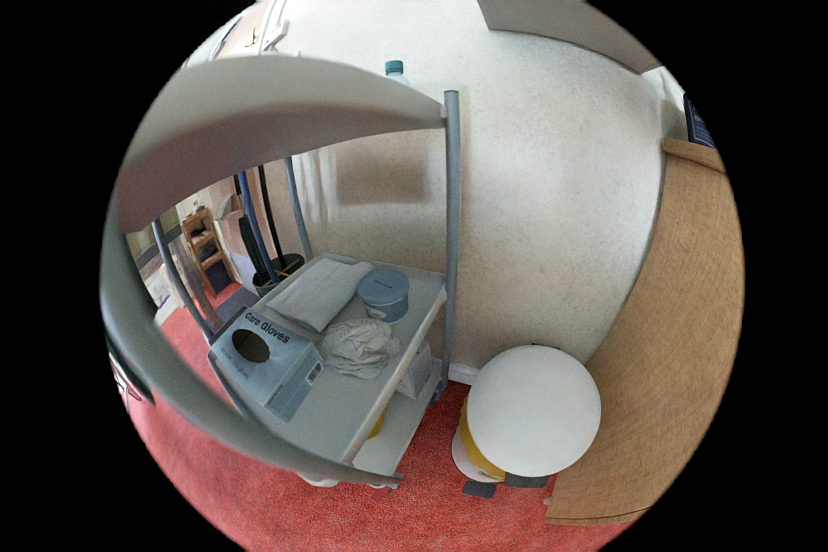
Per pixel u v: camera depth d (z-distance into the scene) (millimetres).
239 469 300
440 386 600
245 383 182
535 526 205
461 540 222
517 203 349
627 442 138
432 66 244
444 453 500
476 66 221
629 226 257
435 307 368
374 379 271
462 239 436
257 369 205
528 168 304
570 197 296
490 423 253
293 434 188
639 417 145
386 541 222
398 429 458
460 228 424
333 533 215
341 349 287
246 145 96
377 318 351
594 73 127
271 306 378
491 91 245
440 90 274
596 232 303
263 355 290
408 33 198
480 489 355
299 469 73
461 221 414
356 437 180
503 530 228
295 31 183
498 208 369
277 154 235
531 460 190
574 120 213
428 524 286
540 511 252
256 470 333
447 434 556
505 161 314
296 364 225
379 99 115
